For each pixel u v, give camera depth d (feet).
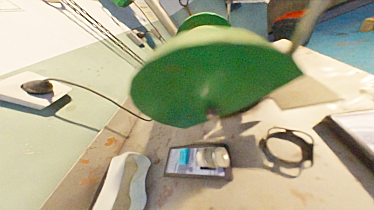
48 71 1.002
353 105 0.562
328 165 0.459
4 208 0.635
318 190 0.426
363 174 0.407
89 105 1.170
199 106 0.401
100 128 1.176
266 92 0.326
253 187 0.512
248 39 0.207
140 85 0.303
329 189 0.416
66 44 1.201
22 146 0.755
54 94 0.879
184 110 0.429
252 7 5.092
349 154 0.455
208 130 0.847
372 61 3.168
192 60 0.232
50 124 0.896
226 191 0.545
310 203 0.413
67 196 0.772
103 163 1.007
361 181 0.398
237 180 0.556
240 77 0.274
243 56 0.223
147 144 1.040
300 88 0.421
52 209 0.705
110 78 1.485
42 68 0.977
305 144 0.527
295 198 0.437
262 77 0.273
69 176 0.813
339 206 0.383
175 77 0.276
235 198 0.513
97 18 1.671
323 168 0.459
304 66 0.872
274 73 0.262
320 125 0.564
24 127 0.789
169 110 0.430
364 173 0.407
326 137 0.522
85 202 0.831
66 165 0.886
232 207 0.497
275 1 5.704
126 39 2.042
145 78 0.280
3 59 0.822
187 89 0.317
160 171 0.782
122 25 2.093
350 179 0.411
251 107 0.508
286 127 0.626
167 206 0.611
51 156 0.841
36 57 0.971
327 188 0.420
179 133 0.958
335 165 0.451
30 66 0.922
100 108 1.247
